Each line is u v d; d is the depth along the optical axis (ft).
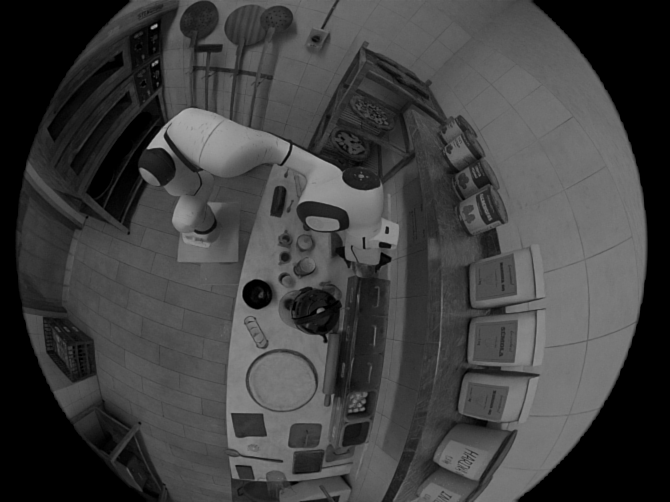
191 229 1.867
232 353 2.157
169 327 3.809
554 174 0.879
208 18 1.348
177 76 2.635
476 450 0.498
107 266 3.200
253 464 1.527
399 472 0.671
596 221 0.440
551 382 0.513
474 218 1.277
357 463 1.947
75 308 1.975
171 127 0.749
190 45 1.813
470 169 1.389
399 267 3.026
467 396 0.882
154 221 4.323
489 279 1.085
